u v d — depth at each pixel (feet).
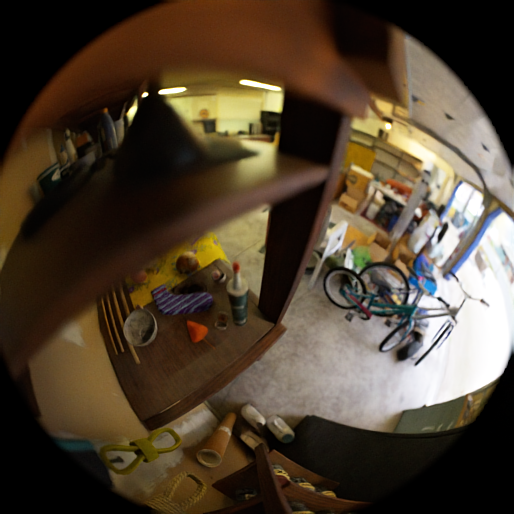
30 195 0.466
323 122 0.452
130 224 0.263
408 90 1.524
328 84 0.189
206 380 1.298
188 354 1.457
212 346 1.544
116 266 0.218
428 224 5.549
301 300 5.691
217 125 12.163
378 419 2.543
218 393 3.553
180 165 0.450
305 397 3.506
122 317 1.608
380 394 3.166
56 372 0.344
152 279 2.022
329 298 5.623
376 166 16.705
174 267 2.183
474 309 4.273
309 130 0.513
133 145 0.356
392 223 8.609
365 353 4.261
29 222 0.226
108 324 1.490
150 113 0.334
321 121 0.455
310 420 2.696
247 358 1.528
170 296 1.842
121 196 0.354
